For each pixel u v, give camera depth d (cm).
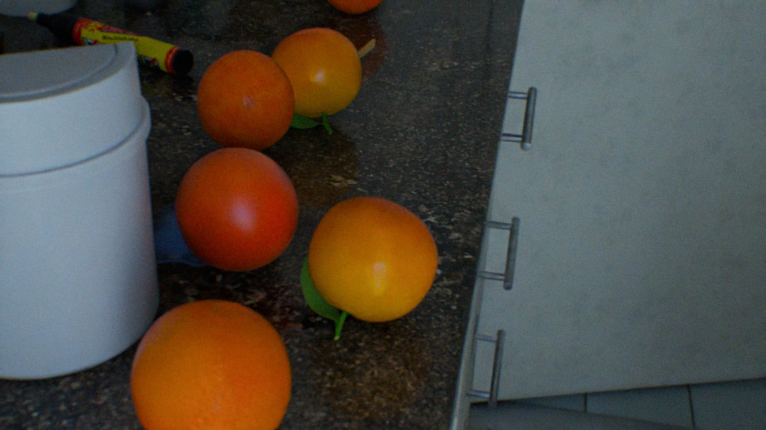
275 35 100.9
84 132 48.3
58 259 50.4
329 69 78.3
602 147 162.5
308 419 52.3
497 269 171.7
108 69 49.5
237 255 60.4
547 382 187.4
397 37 101.8
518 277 173.4
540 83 154.5
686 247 176.2
